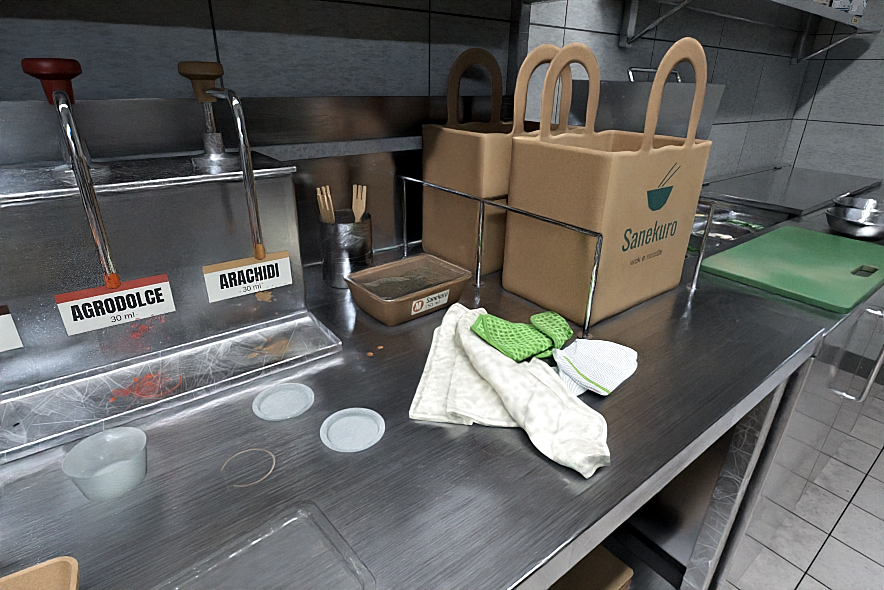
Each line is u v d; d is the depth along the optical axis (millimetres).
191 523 379
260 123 764
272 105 766
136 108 658
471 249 860
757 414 771
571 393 526
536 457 454
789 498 1168
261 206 611
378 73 886
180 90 706
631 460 453
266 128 772
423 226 966
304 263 894
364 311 726
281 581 336
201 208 568
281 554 356
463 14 955
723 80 1671
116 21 634
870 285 879
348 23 823
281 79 787
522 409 480
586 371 578
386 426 491
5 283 478
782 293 861
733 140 1875
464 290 811
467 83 1015
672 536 1049
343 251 777
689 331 691
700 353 635
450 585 337
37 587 292
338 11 806
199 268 589
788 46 1900
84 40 621
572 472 438
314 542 366
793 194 1592
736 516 925
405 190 952
